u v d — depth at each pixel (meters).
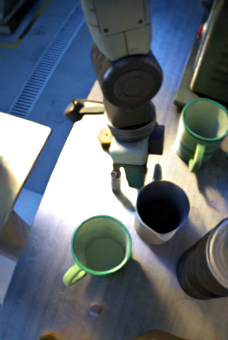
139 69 0.299
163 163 0.608
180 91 0.623
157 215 0.545
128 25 0.255
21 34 1.701
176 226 0.548
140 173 0.446
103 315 0.524
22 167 0.566
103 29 0.252
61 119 1.556
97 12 0.235
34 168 1.473
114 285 0.539
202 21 0.692
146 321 0.528
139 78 0.308
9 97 1.570
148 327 0.525
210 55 0.510
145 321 0.528
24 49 1.669
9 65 1.629
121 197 0.582
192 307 0.540
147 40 0.276
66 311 0.520
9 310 0.511
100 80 0.308
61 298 0.525
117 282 0.541
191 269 0.445
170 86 0.660
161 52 0.687
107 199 0.579
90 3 0.227
